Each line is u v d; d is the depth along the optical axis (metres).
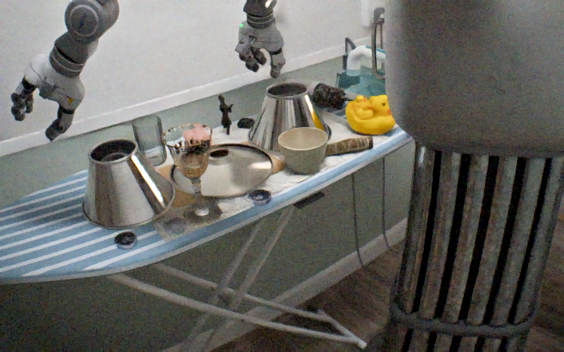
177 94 1.135
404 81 0.614
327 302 1.553
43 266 0.622
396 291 0.790
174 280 1.211
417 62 0.593
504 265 0.658
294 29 1.341
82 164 1.003
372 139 0.995
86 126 0.994
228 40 1.211
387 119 1.043
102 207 0.750
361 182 1.651
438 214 0.681
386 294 1.565
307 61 1.382
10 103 0.875
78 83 0.671
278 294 1.492
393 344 0.794
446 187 0.664
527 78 0.534
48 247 0.673
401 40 0.604
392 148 1.024
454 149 0.637
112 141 0.847
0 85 0.856
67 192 0.855
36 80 0.643
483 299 0.679
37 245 0.674
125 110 1.052
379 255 1.799
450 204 0.667
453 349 0.748
